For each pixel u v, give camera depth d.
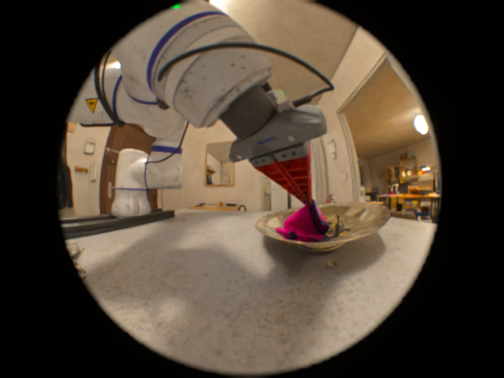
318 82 1.008
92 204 0.488
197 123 0.071
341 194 1.166
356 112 1.339
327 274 0.119
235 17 0.286
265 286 0.122
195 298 0.089
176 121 0.165
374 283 0.055
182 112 0.065
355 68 0.438
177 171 0.427
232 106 0.071
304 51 0.606
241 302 0.093
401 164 1.822
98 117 0.053
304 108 0.072
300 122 0.064
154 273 0.112
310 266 0.153
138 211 0.316
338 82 0.782
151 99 0.076
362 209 0.208
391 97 0.558
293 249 0.229
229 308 0.082
